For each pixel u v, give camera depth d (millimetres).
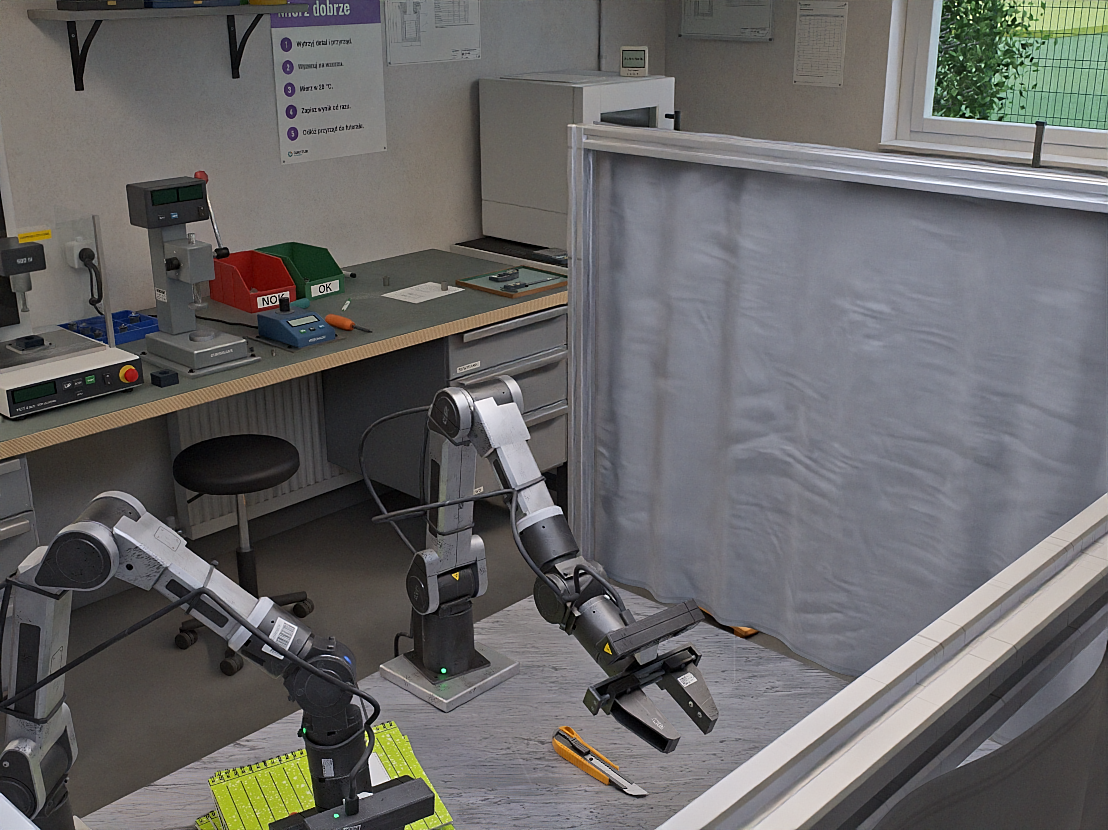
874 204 1537
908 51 4569
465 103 4446
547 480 4242
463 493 1627
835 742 386
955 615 450
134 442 3795
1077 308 1396
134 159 3590
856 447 1638
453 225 4535
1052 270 1415
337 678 1214
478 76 4461
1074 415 1429
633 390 1885
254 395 3953
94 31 3303
